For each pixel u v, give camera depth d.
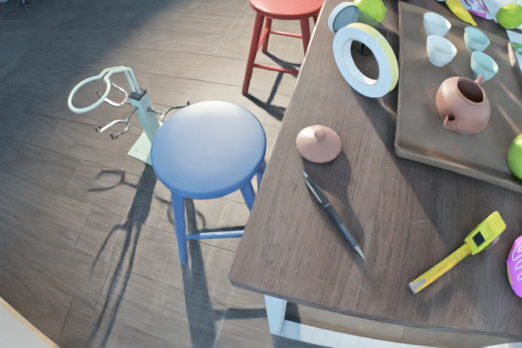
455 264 0.409
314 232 0.445
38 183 1.384
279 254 0.433
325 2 0.709
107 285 1.152
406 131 0.515
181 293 1.137
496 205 0.447
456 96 0.463
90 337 1.049
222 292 1.136
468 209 0.448
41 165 1.434
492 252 0.411
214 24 1.867
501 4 0.762
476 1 0.707
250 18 1.882
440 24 0.633
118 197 1.332
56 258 1.203
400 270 0.413
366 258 0.424
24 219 1.293
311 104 0.552
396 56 0.611
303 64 0.600
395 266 0.416
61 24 2.090
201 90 1.597
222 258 1.197
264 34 1.500
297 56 1.692
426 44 0.628
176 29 1.867
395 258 0.421
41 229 1.268
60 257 1.206
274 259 0.430
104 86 1.663
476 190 0.462
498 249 0.412
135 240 1.239
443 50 0.593
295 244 0.438
